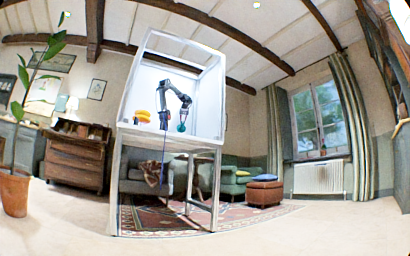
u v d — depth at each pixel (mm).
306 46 2276
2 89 1029
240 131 3930
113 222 798
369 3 362
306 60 2650
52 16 1301
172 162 2072
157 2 1603
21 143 1202
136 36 2422
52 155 1478
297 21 1753
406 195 337
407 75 320
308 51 2385
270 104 3251
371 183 1205
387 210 578
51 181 1584
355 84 1651
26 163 1213
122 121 960
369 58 1373
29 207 535
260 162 3563
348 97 1776
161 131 1086
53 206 818
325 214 1254
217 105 1529
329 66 2025
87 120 2281
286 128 2962
